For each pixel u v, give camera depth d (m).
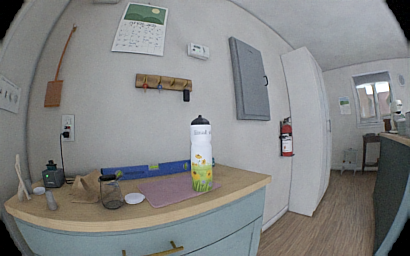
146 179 0.493
